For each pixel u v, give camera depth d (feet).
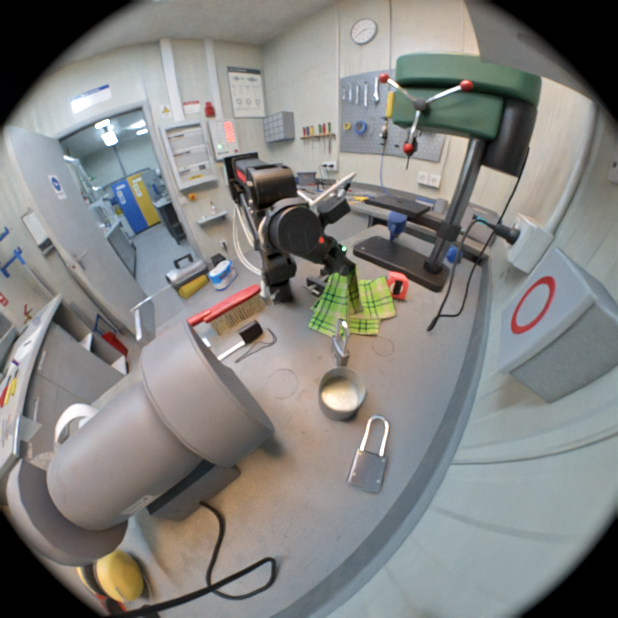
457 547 0.206
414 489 0.557
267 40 2.258
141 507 0.300
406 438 0.801
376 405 0.944
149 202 14.159
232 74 2.940
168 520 0.490
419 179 3.336
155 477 0.324
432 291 1.600
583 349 0.166
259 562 0.338
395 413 0.901
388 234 2.546
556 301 0.229
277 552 0.460
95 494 0.199
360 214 3.255
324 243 0.955
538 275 0.341
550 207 0.557
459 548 0.198
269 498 0.640
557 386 0.239
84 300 3.703
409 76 0.595
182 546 0.411
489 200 2.567
